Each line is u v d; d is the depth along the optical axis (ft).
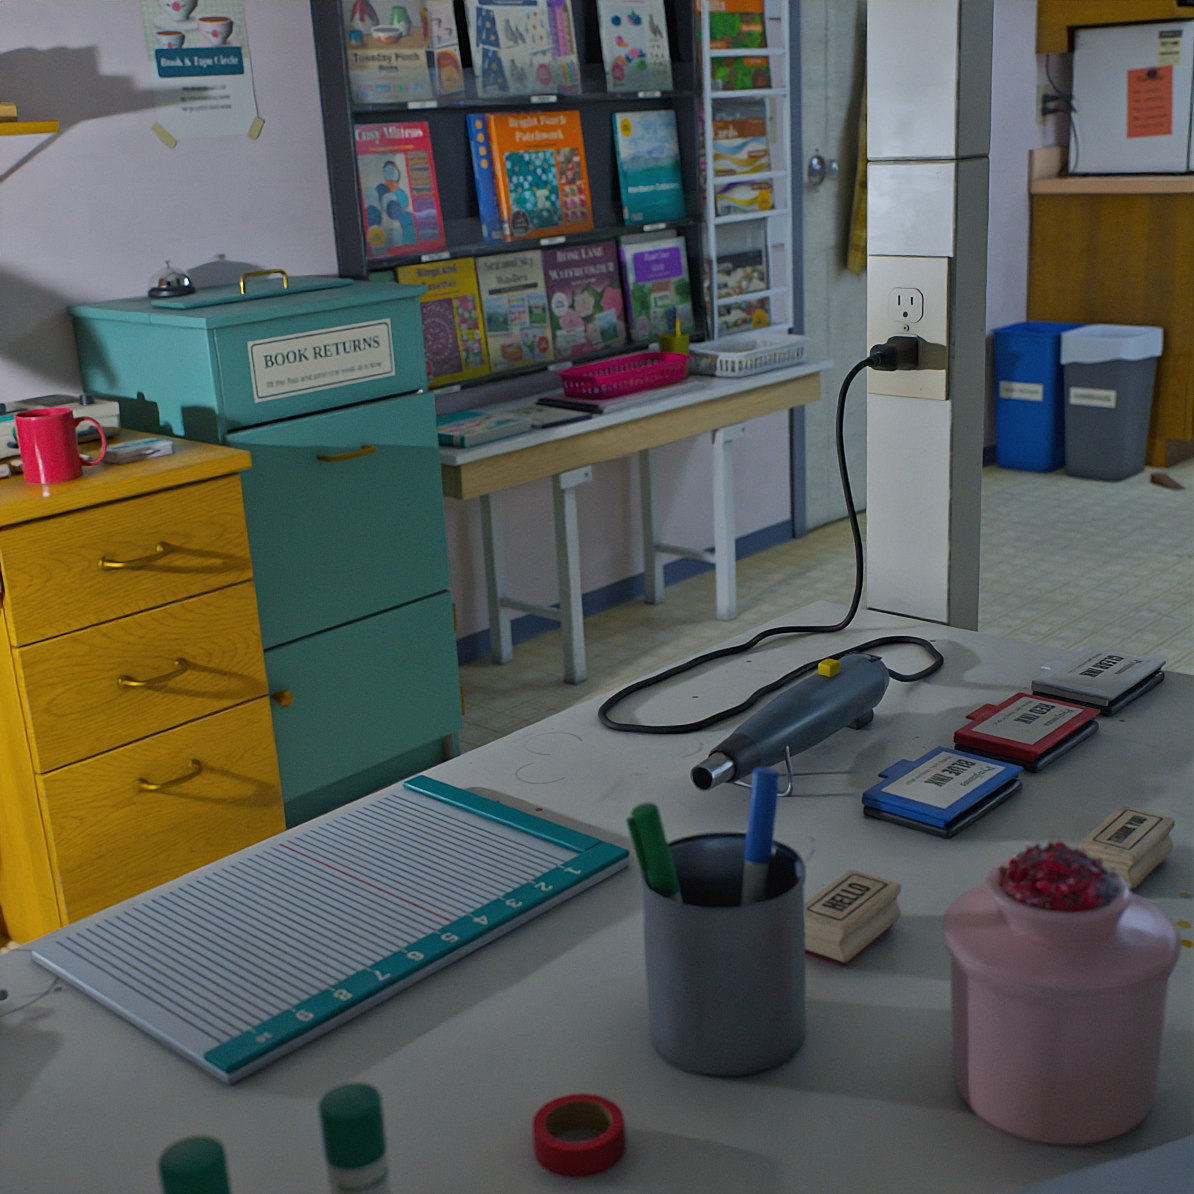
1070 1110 2.286
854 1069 2.524
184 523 7.731
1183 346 16.258
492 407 11.464
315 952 2.921
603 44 11.624
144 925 3.053
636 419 11.241
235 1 9.514
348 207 10.181
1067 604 12.572
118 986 2.840
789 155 13.235
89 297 9.170
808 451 14.740
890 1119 2.397
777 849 2.620
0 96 8.574
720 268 13.137
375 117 10.379
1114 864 3.006
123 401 8.936
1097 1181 1.893
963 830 3.316
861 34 14.176
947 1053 2.553
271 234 10.006
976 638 4.467
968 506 4.621
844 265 14.631
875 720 3.922
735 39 12.701
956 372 4.433
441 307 10.965
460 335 11.111
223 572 7.951
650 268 12.443
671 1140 2.375
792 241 13.947
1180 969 2.758
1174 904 2.975
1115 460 16.196
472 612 11.927
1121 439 16.110
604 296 12.177
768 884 2.656
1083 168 16.937
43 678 7.323
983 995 2.298
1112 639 11.733
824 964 2.833
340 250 10.354
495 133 11.014
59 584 7.296
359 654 9.266
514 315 11.521
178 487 7.674
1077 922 2.242
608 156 12.048
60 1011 2.812
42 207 8.863
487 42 10.801
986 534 14.656
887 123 4.348
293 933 2.993
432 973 2.865
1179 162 16.228
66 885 7.612
